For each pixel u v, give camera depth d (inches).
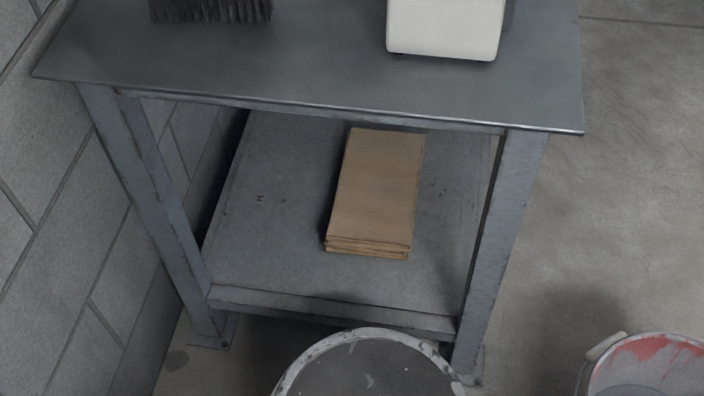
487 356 55.52
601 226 63.16
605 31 80.16
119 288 45.95
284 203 56.53
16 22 31.69
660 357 46.77
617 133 70.23
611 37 79.48
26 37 32.57
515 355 55.53
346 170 55.54
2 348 33.62
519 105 29.42
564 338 56.36
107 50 32.18
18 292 34.40
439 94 29.93
